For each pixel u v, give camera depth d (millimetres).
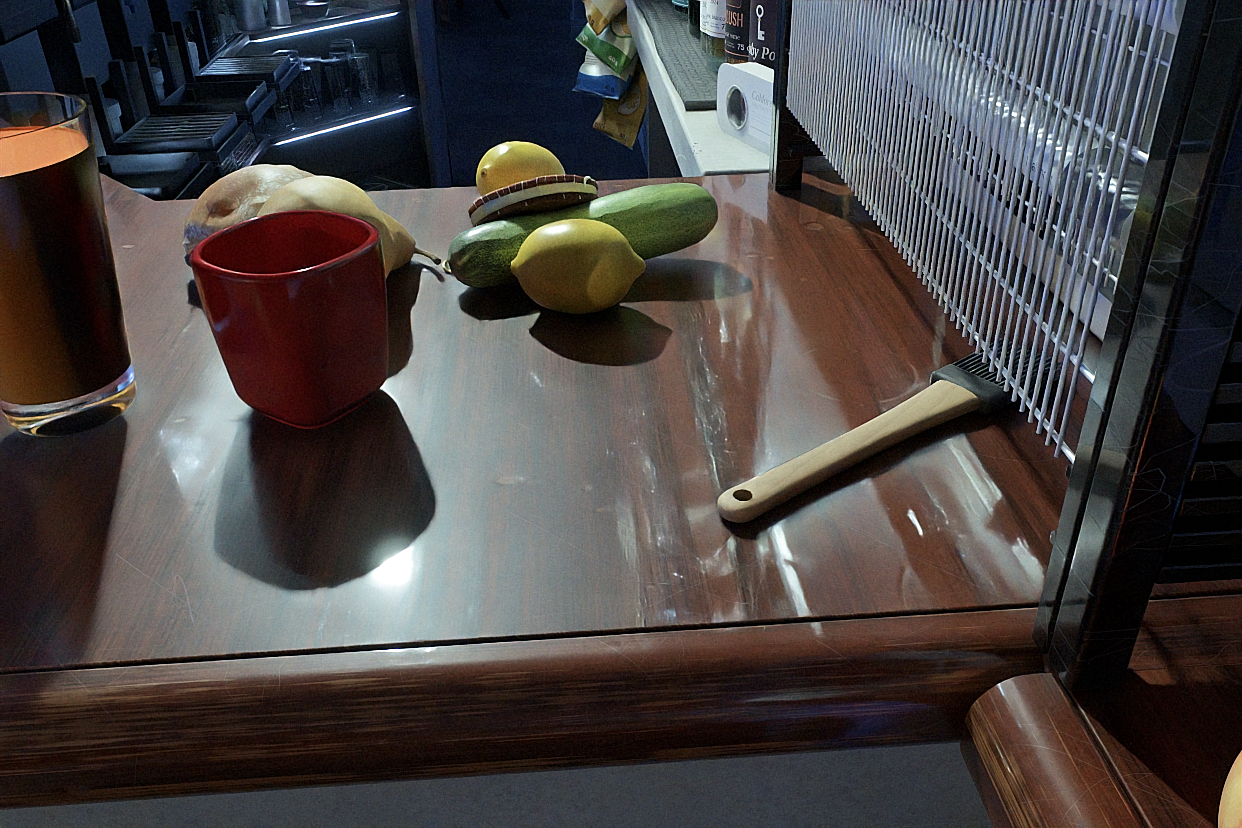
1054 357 343
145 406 522
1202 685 346
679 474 459
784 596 389
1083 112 316
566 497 446
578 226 573
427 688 356
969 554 407
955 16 413
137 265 679
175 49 1973
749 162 831
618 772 400
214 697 354
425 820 407
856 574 398
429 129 3513
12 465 478
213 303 466
